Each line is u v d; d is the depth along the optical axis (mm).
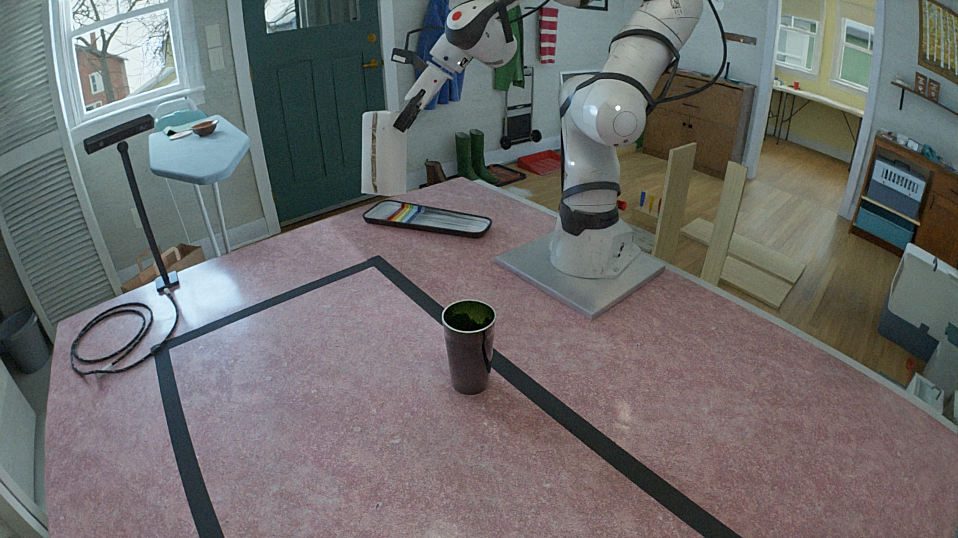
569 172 833
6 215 1329
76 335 770
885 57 2109
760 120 3254
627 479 524
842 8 3556
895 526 358
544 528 475
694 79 3293
